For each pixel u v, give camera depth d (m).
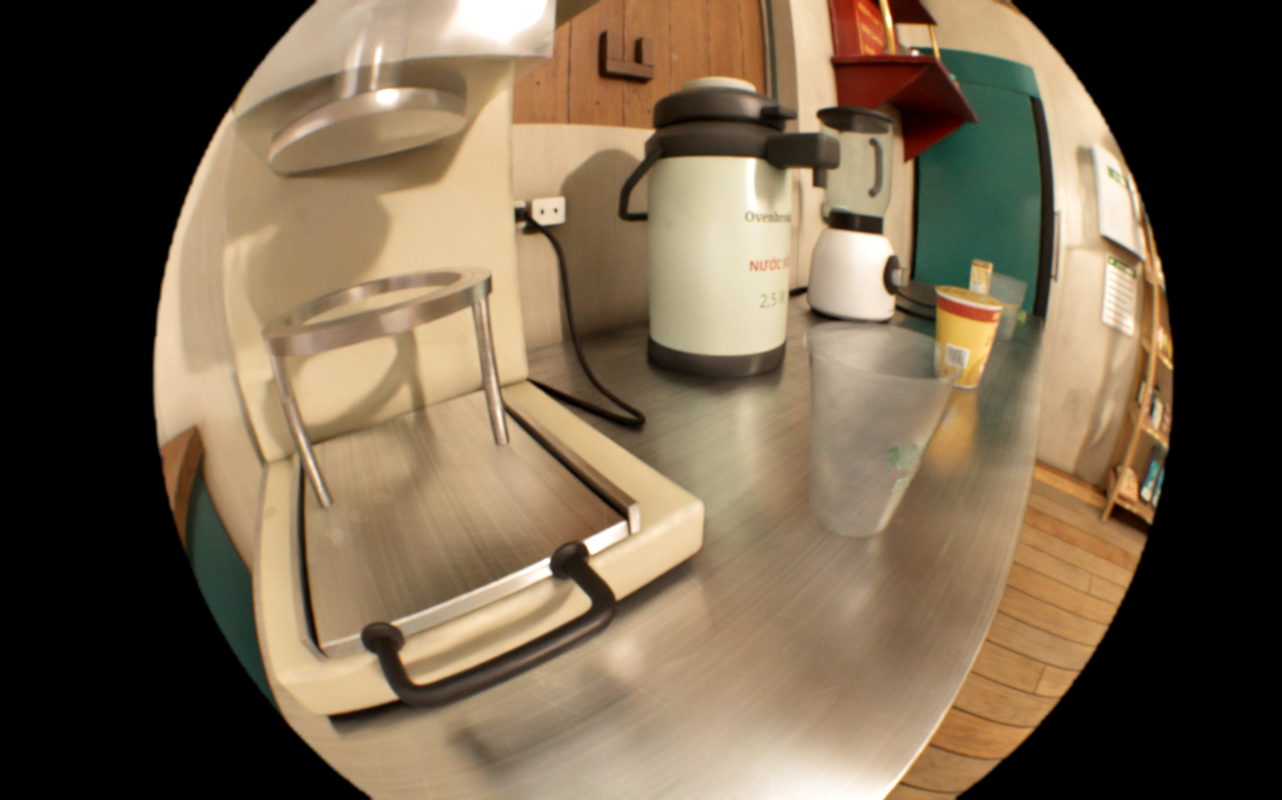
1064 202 1.225
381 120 0.126
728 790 0.111
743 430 0.391
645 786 0.115
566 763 0.123
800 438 0.375
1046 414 1.602
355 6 0.090
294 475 0.196
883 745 0.117
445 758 0.111
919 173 1.355
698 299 0.473
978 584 0.194
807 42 0.790
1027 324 0.790
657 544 0.211
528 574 0.165
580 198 0.583
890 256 0.679
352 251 0.243
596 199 0.600
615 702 0.158
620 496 0.205
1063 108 0.942
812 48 0.808
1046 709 0.387
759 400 0.447
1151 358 0.752
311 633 0.105
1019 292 1.170
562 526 0.191
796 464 0.338
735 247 0.445
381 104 0.114
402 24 0.124
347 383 0.266
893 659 0.163
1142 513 0.753
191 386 0.252
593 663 0.179
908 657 0.162
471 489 0.214
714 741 0.137
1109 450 1.236
